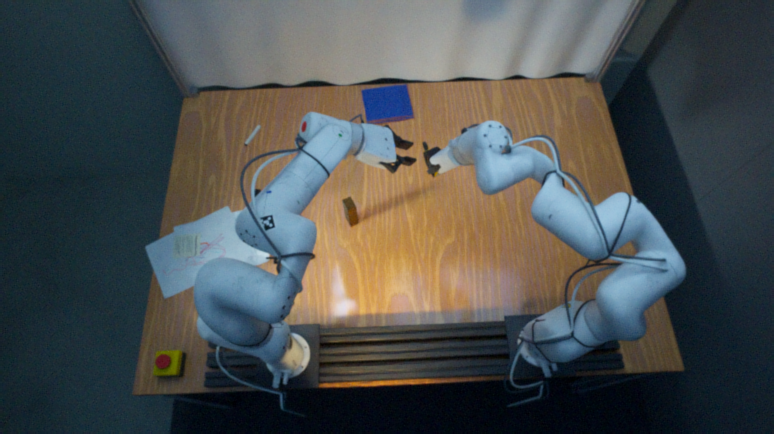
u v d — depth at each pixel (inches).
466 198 63.19
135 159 98.22
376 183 64.27
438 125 68.25
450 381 53.36
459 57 67.90
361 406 82.55
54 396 83.29
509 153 39.68
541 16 62.02
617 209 32.13
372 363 54.27
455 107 69.59
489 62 68.81
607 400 82.58
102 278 92.59
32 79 75.78
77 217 98.30
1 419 81.69
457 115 68.97
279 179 35.43
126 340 87.43
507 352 53.10
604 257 31.83
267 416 81.96
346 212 58.76
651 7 69.04
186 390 53.15
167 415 81.89
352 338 53.91
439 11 60.16
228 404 78.84
